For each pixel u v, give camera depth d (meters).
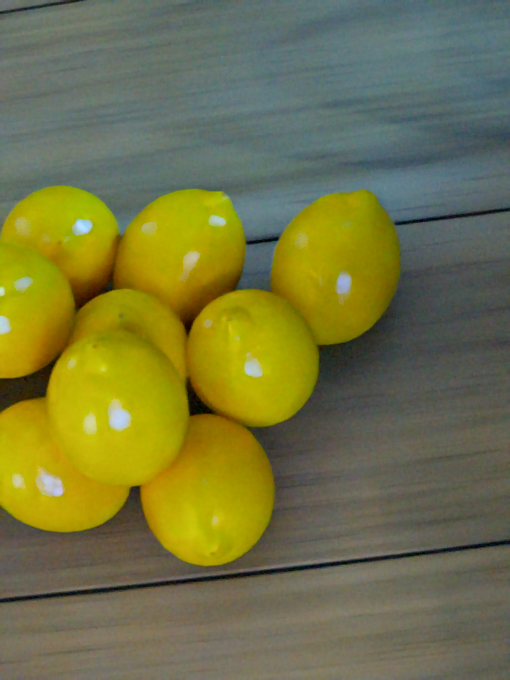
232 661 0.757
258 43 0.916
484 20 0.901
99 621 0.775
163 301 0.796
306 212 0.787
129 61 0.923
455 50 0.895
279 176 0.873
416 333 0.820
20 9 0.955
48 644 0.773
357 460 0.793
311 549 0.776
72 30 0.939
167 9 0.936
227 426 0.756
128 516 0.797
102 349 0.691
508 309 0.818
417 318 0.823
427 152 0.867
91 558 0.790
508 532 0.765
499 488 0.776
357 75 0.896
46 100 0.919
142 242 0.794
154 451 0.706
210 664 0.758
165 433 0.705
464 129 0.870
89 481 0.748
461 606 0.753
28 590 0.787
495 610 0.749
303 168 0.873
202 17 0.930
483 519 0.770
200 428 0.751
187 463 0.736
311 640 0.756
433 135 0.871
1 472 0.743
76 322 0.767
